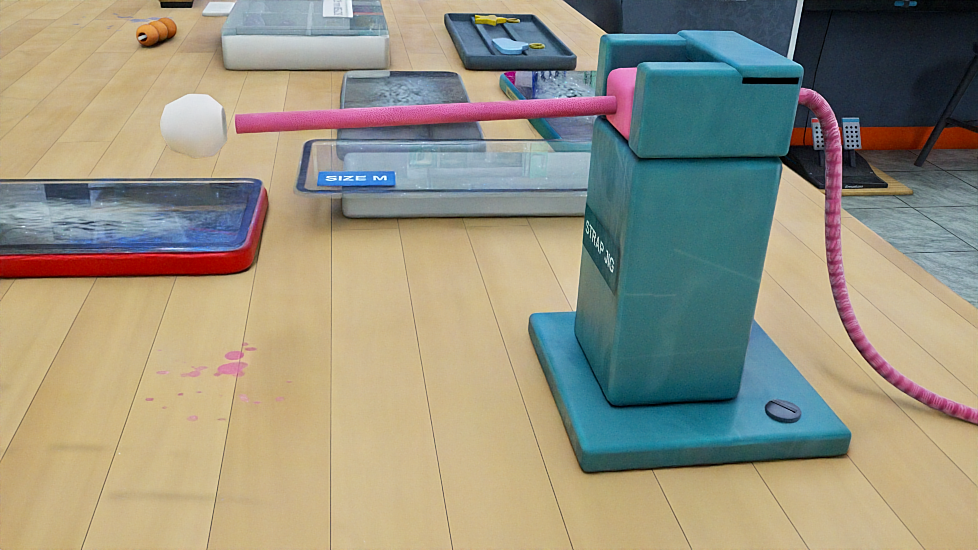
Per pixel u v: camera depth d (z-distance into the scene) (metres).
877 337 0.286
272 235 0.340
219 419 0.233
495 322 0.285
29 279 0.300
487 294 0.303
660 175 0.202
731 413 0.230
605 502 0.210
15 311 0.281
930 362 0.273
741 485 0.217
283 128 0.203
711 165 0.203
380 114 0.205
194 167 0.404
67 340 0.266
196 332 0.273
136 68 0.562
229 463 0.218
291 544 0.194
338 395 0.245
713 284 0.217
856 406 0.250
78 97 0.499
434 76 0.535
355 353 0.265
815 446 0.225
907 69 3.293
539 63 0.591
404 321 0.284
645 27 2.594
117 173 0.394
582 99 0.212
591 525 0.203
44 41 0.621
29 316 0.278
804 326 0.290
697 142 0.200
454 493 0.211
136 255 0.301
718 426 0.225
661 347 0.223
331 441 0.227
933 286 0.321
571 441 0.227
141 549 0.191
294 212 0.361
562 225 0.359
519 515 0.205
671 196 0.205
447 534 0.198
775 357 0.256
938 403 0.245
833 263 0.237
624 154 0.210
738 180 0.206
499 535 0.199
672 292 0.216
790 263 0.334
